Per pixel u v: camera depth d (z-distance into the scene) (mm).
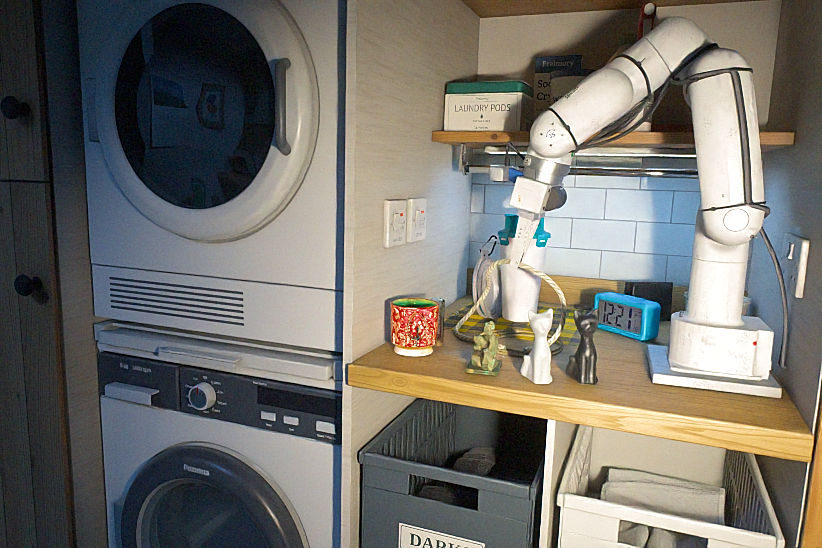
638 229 1464
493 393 920
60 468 1290
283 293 1119
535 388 916
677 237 1435
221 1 1034
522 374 964
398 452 1205
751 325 962
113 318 1280
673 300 1446
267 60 1021
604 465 1450
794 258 932
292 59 1005
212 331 1190
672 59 934
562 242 1532
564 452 1081
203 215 1109
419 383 962
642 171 1179
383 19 1020
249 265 1135
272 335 1141
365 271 1040
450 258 1477
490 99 1255
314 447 1146
